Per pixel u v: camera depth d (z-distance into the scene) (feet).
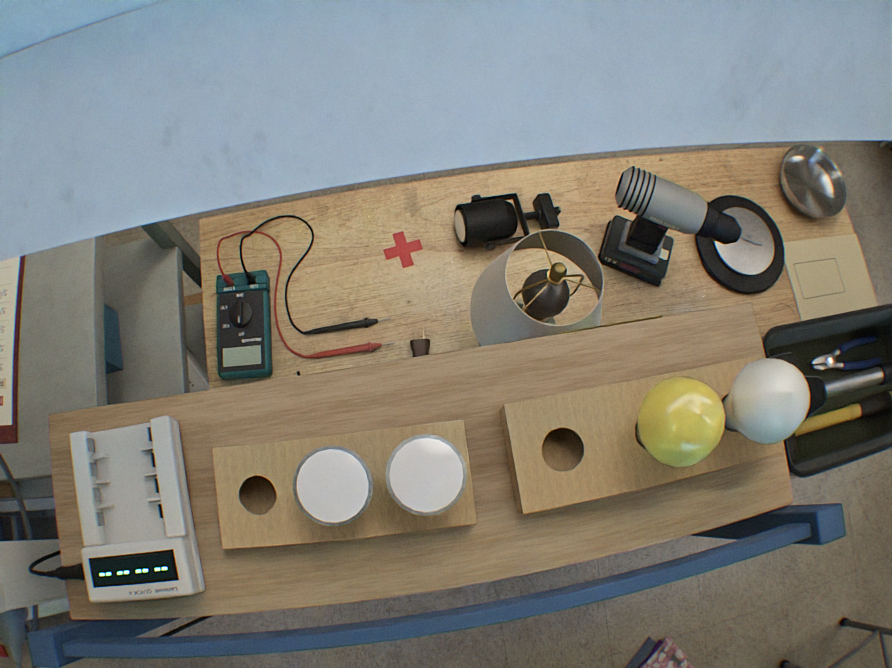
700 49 0.730
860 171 6.876
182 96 0.694
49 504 4.224
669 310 3.313
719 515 1.477
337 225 3.404
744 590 5.726
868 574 5.719
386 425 1.527
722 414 1.196
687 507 1.483
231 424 1.523
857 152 6.944
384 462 1.423
